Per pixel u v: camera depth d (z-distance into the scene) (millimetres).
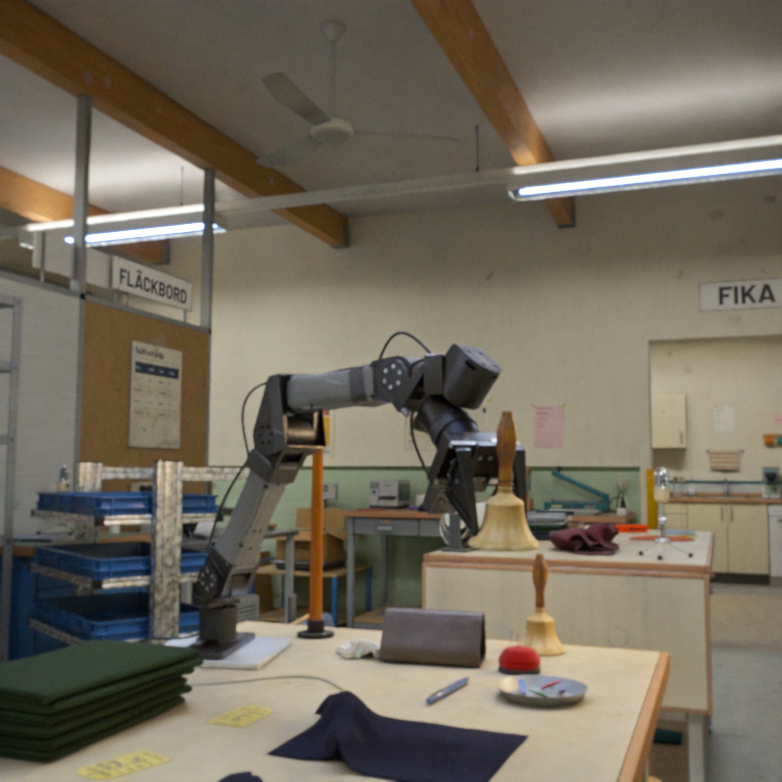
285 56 4327
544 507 6160
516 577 2801
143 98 4576
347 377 1244
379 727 1001
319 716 1066
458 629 1354
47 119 5119
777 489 9579
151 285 4660
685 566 2654
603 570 2717
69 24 4025
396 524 5973
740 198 6053
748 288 5981
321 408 1293
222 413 7357
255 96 4791
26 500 3766
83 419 4118
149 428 4580
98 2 3835
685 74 4502
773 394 9832
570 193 5047
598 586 2710
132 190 6413
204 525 4120
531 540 1019
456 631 1353
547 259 6494
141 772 866
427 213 6860
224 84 4644
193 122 5011
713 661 5508
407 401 1160
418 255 6857
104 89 4283
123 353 4408
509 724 1036
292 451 1334
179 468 2728
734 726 4100
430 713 1081
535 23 3997
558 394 6381
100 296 7905
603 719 1058
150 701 1048
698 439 10070
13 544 3248
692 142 5430
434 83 4620
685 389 10166
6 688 907
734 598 8270
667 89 4680
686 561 2741
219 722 1036
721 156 4582
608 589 2698
